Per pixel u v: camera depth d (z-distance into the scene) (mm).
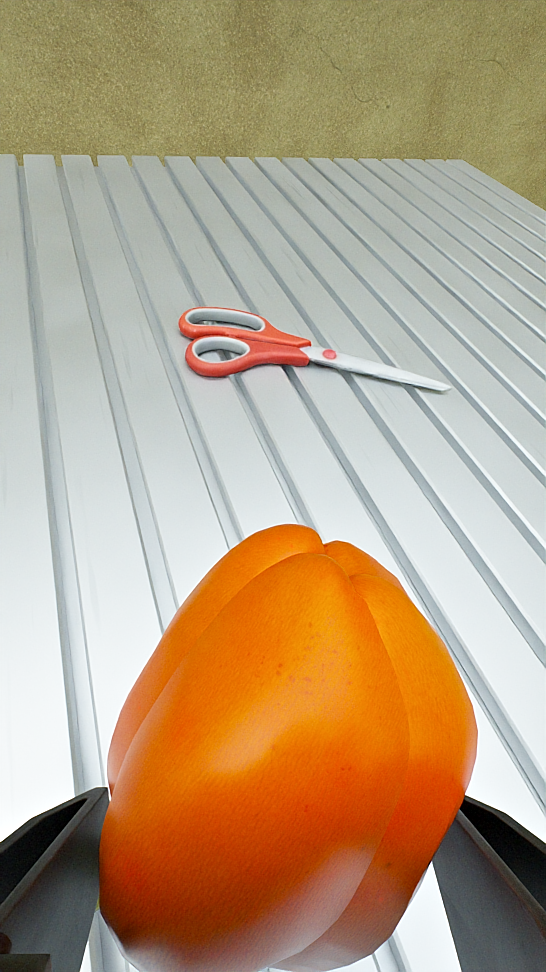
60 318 322
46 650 183
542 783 178
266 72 707
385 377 318
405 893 75
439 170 660
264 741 66
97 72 635
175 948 65
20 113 640
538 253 505
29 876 67
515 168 1017
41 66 610
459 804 79
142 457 252
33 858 83
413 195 573
